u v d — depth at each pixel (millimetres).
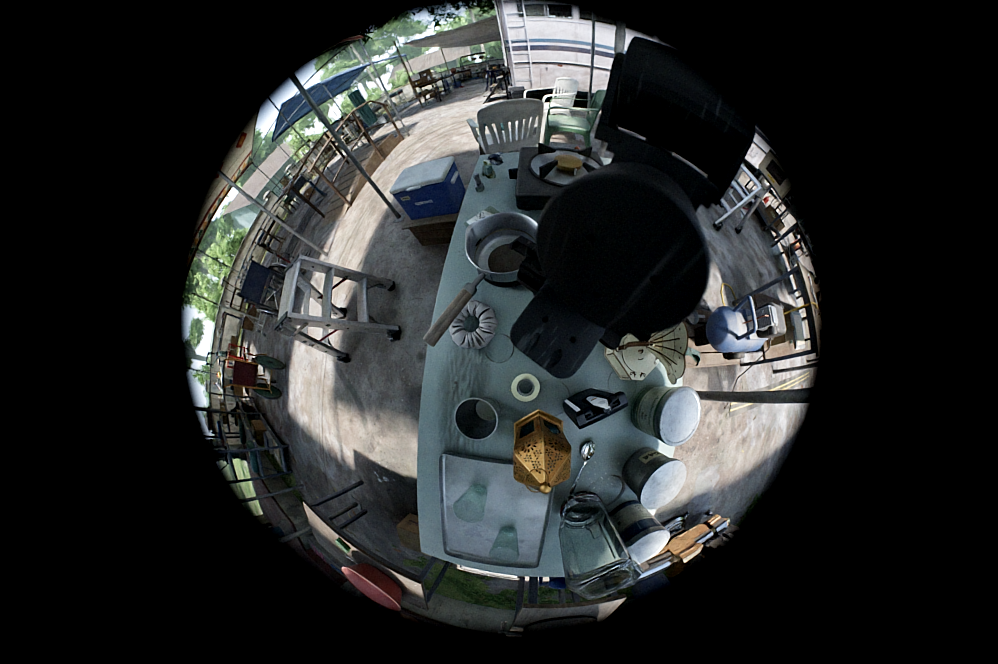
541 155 460
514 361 386
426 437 364
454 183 1015
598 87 1542
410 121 3141
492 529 273
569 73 1423
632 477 234
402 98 5795
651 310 53
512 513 284
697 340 802
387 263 1500
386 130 3359
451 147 2008
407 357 1226
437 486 325
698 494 555
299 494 919
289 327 643
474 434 284
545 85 1771
